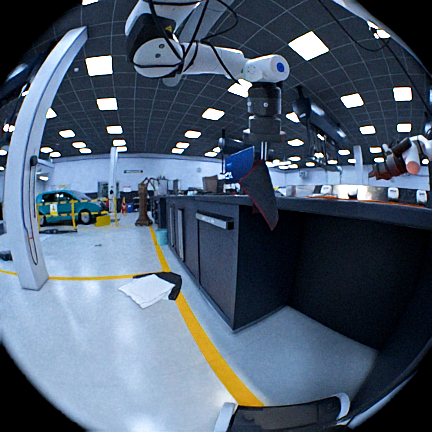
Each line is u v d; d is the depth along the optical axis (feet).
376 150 16.474
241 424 0.583
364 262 2.214
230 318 3.141
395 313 1.200
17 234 2.103
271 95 0.936
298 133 19.149
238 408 0.883
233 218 2.982
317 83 7.913
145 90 9.942
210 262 4.038
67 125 10.947
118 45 4.081
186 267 6.126
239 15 3.246
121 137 19.709
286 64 0.734
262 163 1.416
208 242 4.079
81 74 4.982
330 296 2.871
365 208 0.948
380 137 11.963
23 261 2.226
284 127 17.953
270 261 3.316
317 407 0.542
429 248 0.744
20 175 2.055
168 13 0.249
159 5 0.183
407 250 1.308
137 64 0.456
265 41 5.073
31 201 2.915
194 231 4.909
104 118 12.846
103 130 15.790
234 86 10.429
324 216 3.178
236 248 2.861
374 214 0.869
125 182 29.182
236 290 2.938
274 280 3.494
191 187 35.743
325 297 2.994
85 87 6.633
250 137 1.257
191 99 12.496
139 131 18.798
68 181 22.498
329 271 2.997
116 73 6.684
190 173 35.950
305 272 3.636
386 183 21.752
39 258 3.174
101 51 3.909
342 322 2.393
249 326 3.339
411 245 1.230
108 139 19.299
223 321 3.503
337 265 2.820
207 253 4.180
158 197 13.197
